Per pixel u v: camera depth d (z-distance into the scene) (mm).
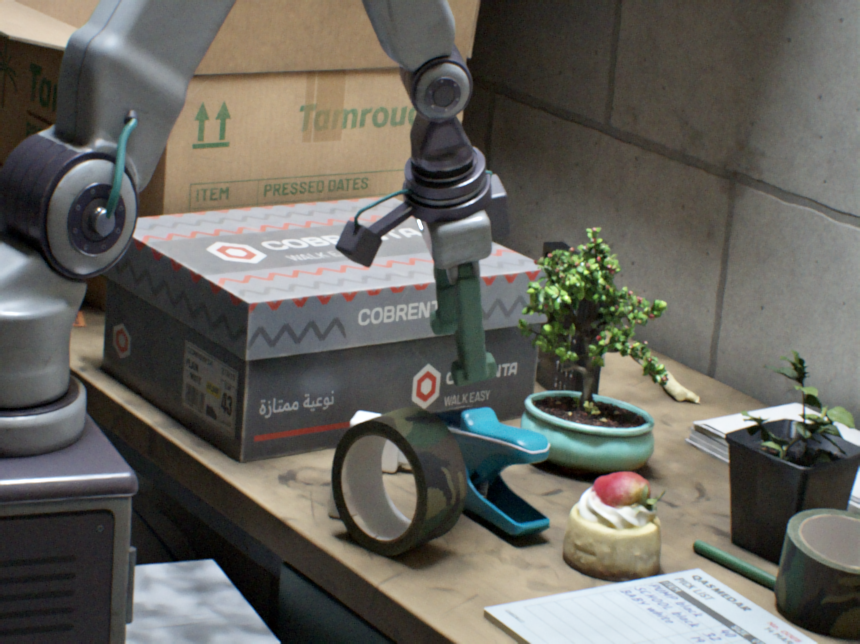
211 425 1952
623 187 2378
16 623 1433
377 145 2286
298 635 1807
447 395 2038
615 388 2212
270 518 1826
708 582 1750
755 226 2214
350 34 2221
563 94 2449
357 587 1725
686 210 2298
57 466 1439
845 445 1845
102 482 1434
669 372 2278
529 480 1946
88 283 2303
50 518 1425
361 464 1788
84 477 1431
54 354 1463
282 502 1841
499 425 1842
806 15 2132
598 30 2392
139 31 1472
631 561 1749
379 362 1981
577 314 2112
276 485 1876
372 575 1718
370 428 1744
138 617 1777
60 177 1450
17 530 1417
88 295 2306
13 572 1423
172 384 2003
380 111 2277
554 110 2465
